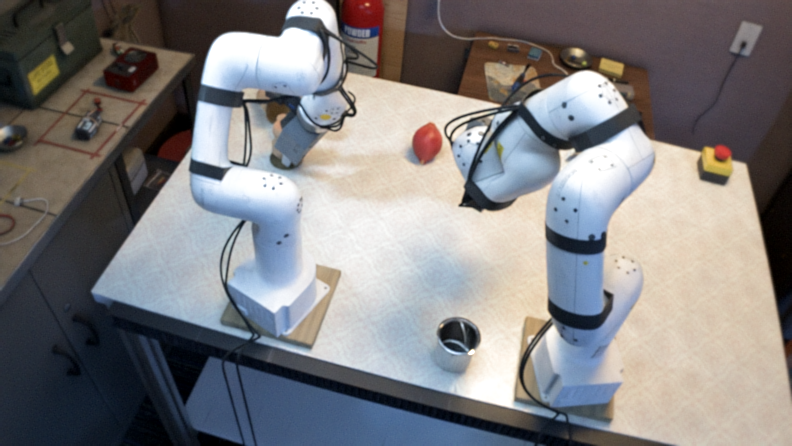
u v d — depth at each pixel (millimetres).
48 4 1510
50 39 1458
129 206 1582
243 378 1758
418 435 1681
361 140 1465
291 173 1372
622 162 728
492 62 1984
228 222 1261
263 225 941
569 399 994
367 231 1273
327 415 1702
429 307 1157
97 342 1488
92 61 1638
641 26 1959
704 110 2107
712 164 1428
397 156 1436
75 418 1519
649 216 1366
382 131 1493
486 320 1146
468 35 2152
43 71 1467
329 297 1133
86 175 1340
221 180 921
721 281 1249
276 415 1689
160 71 1623
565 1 1971
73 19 1518
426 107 1571
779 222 2125
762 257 1305
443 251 1252
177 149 2354
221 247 1215
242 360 1087
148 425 1869
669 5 1883
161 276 1156
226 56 886
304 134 1207
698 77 2027
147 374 1366
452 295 1179
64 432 1476
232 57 885
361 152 1436
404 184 1375
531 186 869
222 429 1647
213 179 922
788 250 2013
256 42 888
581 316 784
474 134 933
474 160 927
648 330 1153
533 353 1077
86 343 1505
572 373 975
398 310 1147
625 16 1951
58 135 1424
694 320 1176
